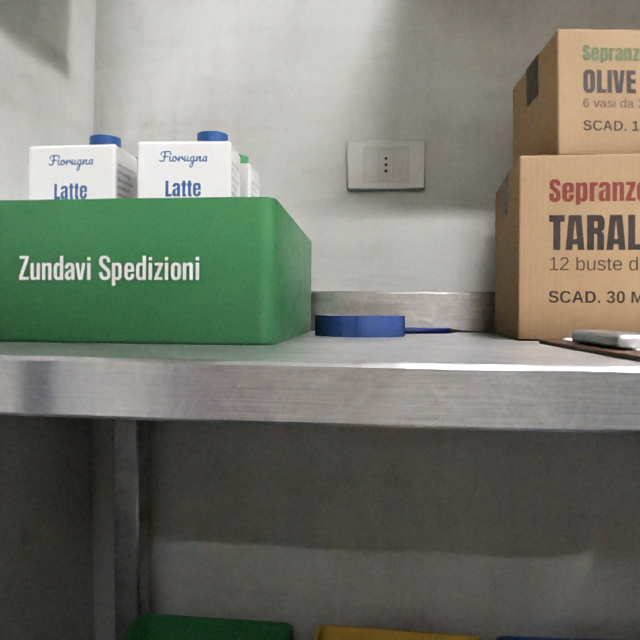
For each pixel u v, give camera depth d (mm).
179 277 527
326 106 913
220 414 372
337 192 913
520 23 880
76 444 914
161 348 473
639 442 869
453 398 357
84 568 936
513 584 891
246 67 926
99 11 952
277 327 544
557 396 350
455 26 890
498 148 886
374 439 912
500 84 884
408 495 907
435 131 896
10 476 749
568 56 637
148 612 916
